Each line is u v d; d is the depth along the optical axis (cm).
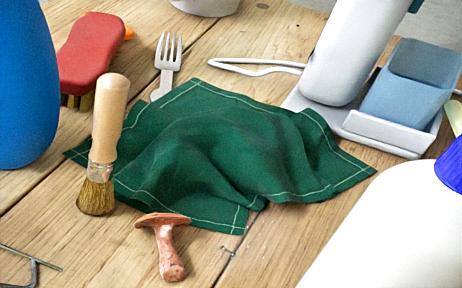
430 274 28.7
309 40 71.9
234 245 47.2
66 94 55.9
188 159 48.6
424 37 86.6
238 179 50.8
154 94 58.8
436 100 63.6
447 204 27.7
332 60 55.5
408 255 28.2
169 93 59.1
